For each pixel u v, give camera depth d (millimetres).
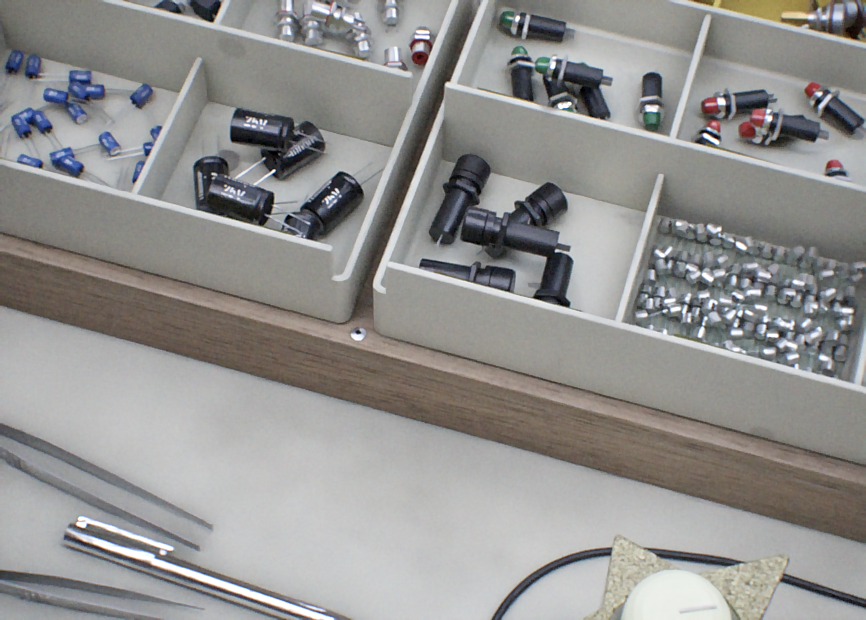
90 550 788
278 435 827
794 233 813
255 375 843
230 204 792
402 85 808
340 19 858
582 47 883
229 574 790
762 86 873
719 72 877
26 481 811
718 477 796
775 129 829
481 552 799
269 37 812
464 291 748
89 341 850
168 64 845
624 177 816
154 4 890
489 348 778
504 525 806
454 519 807
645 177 811
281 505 808
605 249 821
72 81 857
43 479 809
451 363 791
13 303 853
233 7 860
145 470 816
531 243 787
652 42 883
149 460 818
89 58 859
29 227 807
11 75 859
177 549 796
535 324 753
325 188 815
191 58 836
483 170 822
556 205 814
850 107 868
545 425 802
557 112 794
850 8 944
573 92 868
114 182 833
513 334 764
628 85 871
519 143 818
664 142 788
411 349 794
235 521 804
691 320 789
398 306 772
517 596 787
